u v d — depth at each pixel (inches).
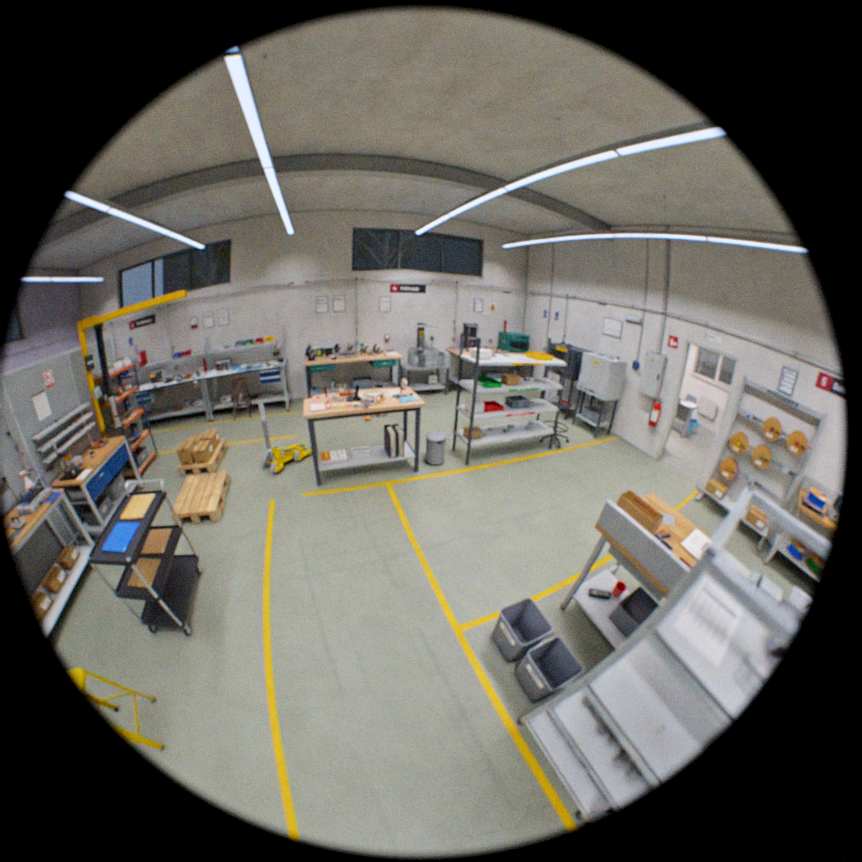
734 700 8.19
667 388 142.40
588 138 58.46
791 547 51.96
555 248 210.22
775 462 70.37
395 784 29.19
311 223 180.02
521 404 154.75
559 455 162.30
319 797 23.88
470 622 72.12
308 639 63.51
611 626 56.56
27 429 41.65
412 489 131.71
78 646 30.04
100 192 45.07
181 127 37.85
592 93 34.09
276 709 42.27
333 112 57.26
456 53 30.24
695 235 70.57
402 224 202.70
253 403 208.23
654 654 27.57
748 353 82.53
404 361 255.78
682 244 102.56
